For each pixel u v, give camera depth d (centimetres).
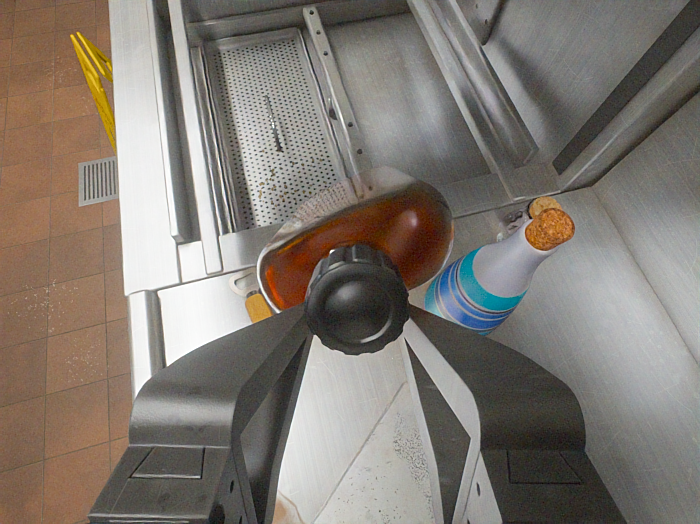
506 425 6.7
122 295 137.9
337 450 41.9
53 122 166.9
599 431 43.3
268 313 45.4
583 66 47.1
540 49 53.5
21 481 115.0
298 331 11.5
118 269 141.6
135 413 6.8
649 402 44.7
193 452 6.7
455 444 10.0
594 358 46.5
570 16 47.2
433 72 79.8
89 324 133.6
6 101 170.7
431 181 69.3
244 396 7.3
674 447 42.9
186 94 60.9
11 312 134.5
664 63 37.5
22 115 168.0
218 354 8.6
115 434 120.5
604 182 53.7
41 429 120.5
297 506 39.8
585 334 47.6
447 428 10.3
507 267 30.9
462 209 54.5
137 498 6.0
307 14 76.1
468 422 7.2
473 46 63.0
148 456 6.7
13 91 173.1
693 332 46.1
